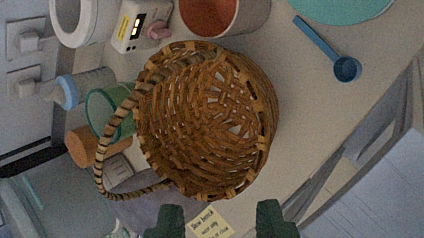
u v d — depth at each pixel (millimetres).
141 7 373
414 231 271
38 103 668
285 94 365
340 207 324
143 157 593
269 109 290
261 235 123
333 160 1000
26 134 702
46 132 763
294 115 366
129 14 377
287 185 403
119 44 409
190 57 266
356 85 305
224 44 396
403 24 251
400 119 319
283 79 360
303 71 340
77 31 379
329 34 306
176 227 132
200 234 561
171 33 427
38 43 540
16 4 450
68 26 421
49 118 737
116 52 545
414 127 247
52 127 756
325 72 324
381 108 950
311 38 310
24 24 483
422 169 251
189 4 334
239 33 327
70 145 537
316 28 313
